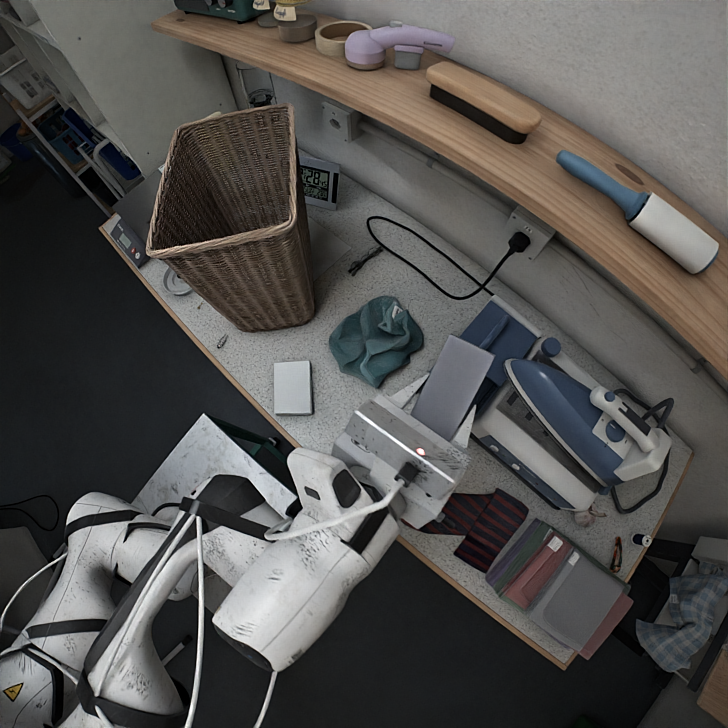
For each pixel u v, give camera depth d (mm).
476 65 455
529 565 556
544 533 594
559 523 667
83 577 367
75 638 310
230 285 570
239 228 846
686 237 309
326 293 830
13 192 2178
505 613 610
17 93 1070
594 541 651
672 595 733
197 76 833
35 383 1652
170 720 212
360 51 418
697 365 536
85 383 1657
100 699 196
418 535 665
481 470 705
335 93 441
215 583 739
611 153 404
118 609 249
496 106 365
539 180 378
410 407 747
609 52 316
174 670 1225
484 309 668
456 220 797
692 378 585
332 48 454
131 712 199
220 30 519
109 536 424
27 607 1066
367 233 885
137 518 463
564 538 581
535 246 616
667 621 749
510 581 554
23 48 924
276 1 423
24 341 1737
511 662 1259
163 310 1791
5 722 196
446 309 818
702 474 738
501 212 651
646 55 289
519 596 537
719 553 707
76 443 1553
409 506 333
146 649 246
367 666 1266
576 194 373
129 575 412
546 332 803
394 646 1297
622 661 1225
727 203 339
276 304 674
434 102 423
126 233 862
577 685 1202
